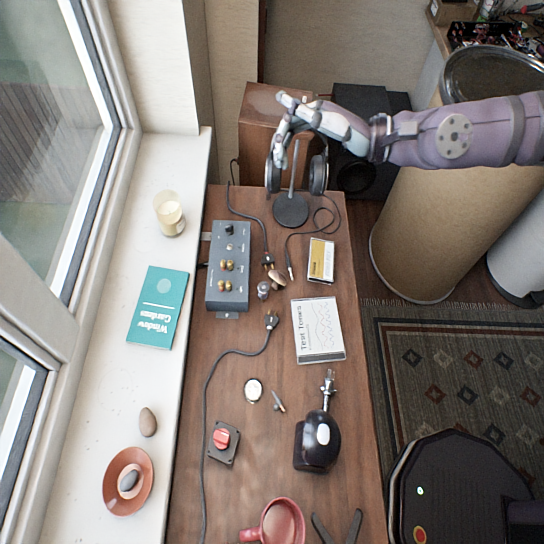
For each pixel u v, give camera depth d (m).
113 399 0.666
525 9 1.722
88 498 0.590
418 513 1.190
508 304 1.900
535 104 0.405
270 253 0.901
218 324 0.815
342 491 0.672
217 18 1.084
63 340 0.615
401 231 1.648
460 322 1.828
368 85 2.076
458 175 1.274
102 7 0.731
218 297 0.796
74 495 0.590
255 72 1.216
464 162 0.442
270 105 1.123
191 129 1.004
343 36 2.005
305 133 0.741
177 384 0.686
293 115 0.510
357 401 0.753
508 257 1.834
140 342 0.709
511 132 0.408
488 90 1.246
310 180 0.903
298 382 0.764
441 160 0.448
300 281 0.883
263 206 0.990
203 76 1.072
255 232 0.946
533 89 1.267
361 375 0.780
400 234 1.662
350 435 0.720
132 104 0.918
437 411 1.607
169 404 0.668
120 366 0.696
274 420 0.724
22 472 0.542
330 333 0.813
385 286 1.908
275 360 0.784
